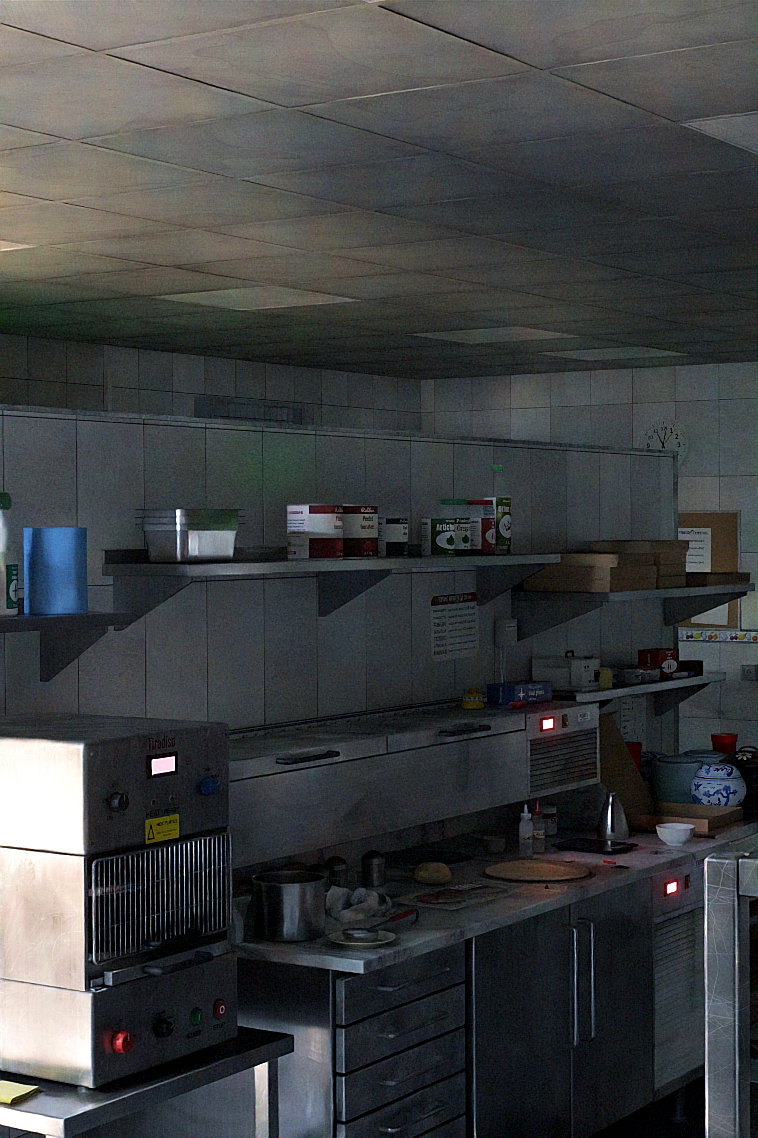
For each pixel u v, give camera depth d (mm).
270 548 5593
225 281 7095
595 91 4034
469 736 5782
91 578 4989
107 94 4046
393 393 11556
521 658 6816
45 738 4087
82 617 4603
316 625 5803
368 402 11339
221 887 4369
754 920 6674
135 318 8307
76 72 3850
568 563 6683
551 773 6200
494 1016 5098
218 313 8137
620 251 6391
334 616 5879
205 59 3751
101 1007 4030
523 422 11421
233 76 3892
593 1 3358
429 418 11766
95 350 9404
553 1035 5362
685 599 7706
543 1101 5317
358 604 5984
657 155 4748
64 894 4044
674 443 10895
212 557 5061
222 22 3477
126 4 3356
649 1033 5854
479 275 6972
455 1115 4974
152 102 4124
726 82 3975
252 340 9303
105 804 4061
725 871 1316
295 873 4888
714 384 10775
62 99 4089
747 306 8004
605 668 7023
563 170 4940
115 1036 4059
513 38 3607
